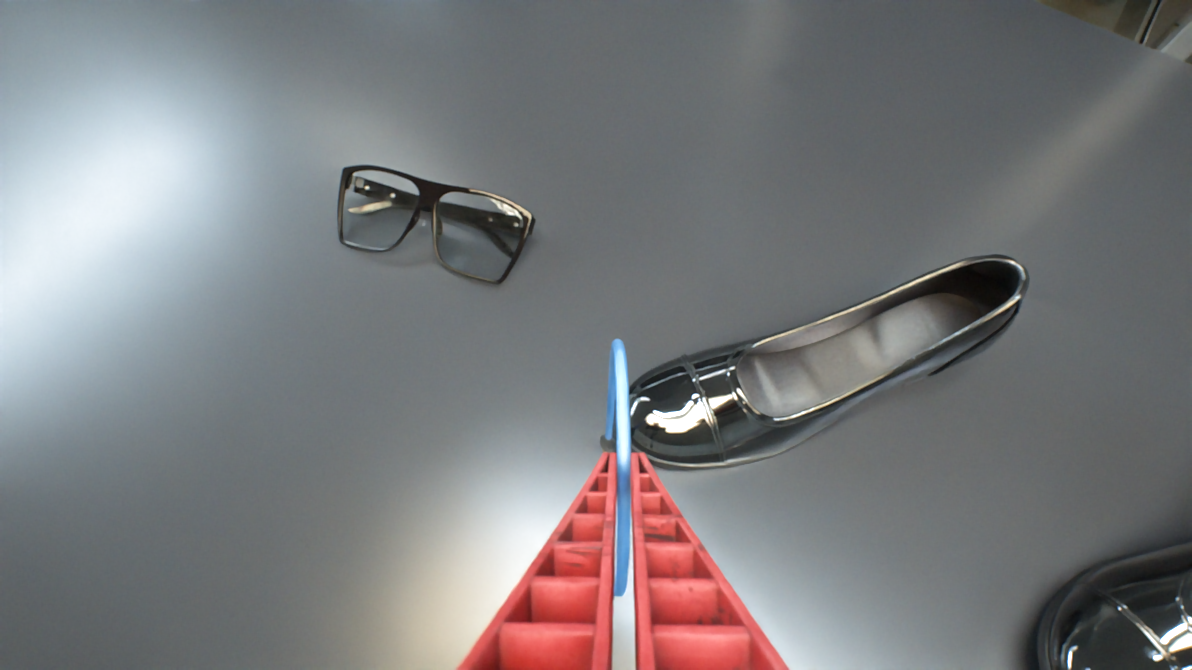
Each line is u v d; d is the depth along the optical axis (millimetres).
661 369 399
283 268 464
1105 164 512
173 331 443
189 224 478
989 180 504
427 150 509
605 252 473
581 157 508
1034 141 521
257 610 372
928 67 552
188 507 395
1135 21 752
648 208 489
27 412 418
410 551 386
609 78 542
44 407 419
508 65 546
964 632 373
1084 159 514
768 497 402
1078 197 499
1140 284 468
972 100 537
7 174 494
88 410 419
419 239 475
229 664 361
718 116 527
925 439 419
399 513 395
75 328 442
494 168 502
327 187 493
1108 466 413
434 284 460
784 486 405
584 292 459
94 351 436
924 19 575
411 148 509
